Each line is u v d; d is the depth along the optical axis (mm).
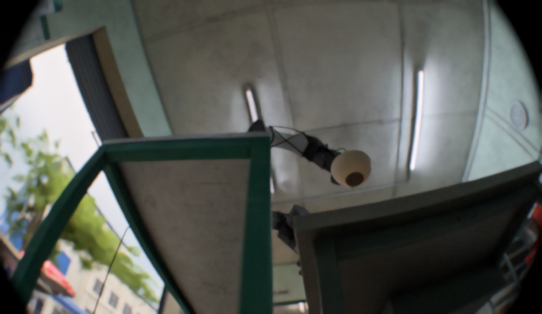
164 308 1890
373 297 640
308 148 943
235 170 428
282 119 2358
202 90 2184
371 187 2836
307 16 1800
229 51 1982
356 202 2971
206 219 499
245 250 220
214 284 659
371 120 2343
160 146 378
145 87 1949
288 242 760
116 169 417
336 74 2092
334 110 2295
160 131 2174
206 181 442
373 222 438
